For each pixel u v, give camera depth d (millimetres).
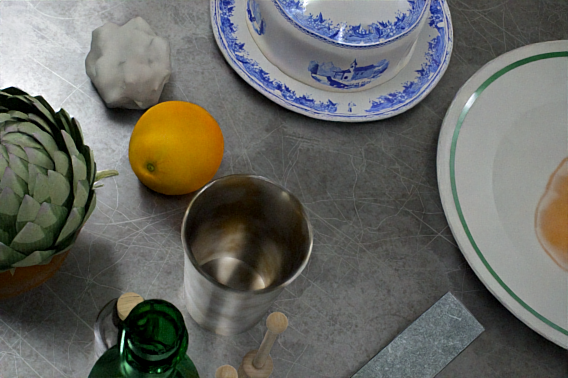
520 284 682
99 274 641
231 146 705
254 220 615
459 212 694
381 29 699
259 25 730
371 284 674
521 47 773
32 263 556
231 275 655
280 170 703
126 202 669
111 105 682
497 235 702
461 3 810
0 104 560
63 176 541
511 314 683
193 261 545
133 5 748
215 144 642
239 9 754
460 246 678
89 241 651
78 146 589
